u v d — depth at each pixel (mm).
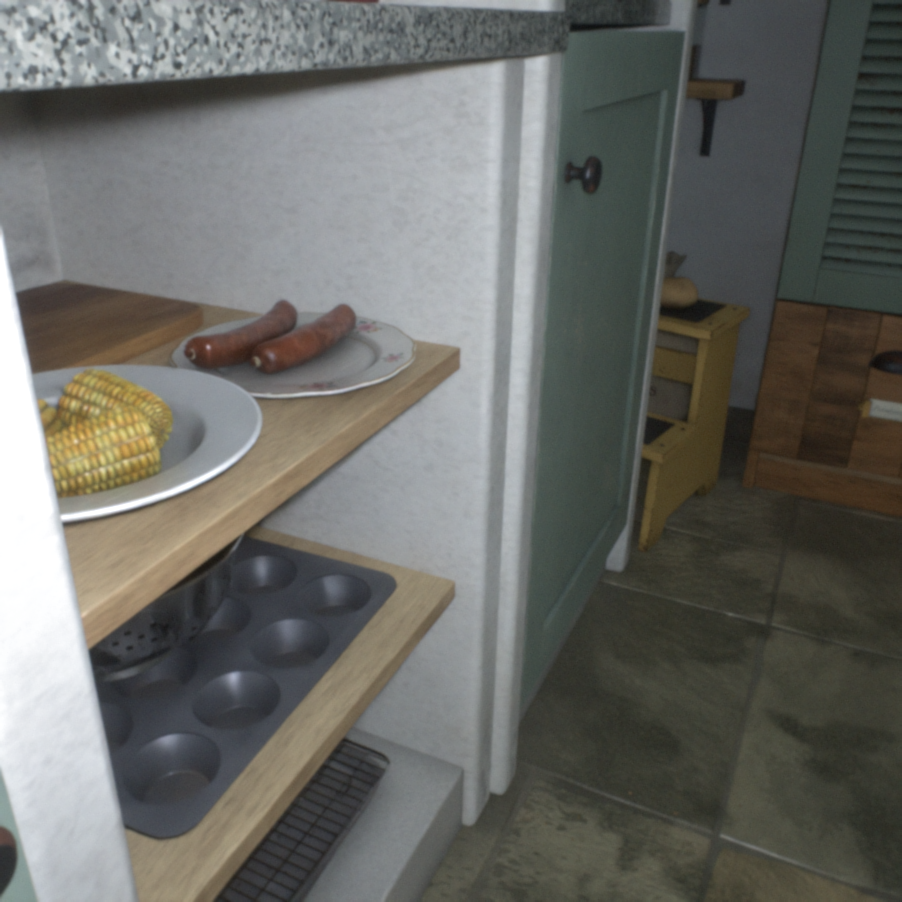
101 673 695
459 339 821
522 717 1255
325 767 1010
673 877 1032
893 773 1180
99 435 523
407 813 984
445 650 984
